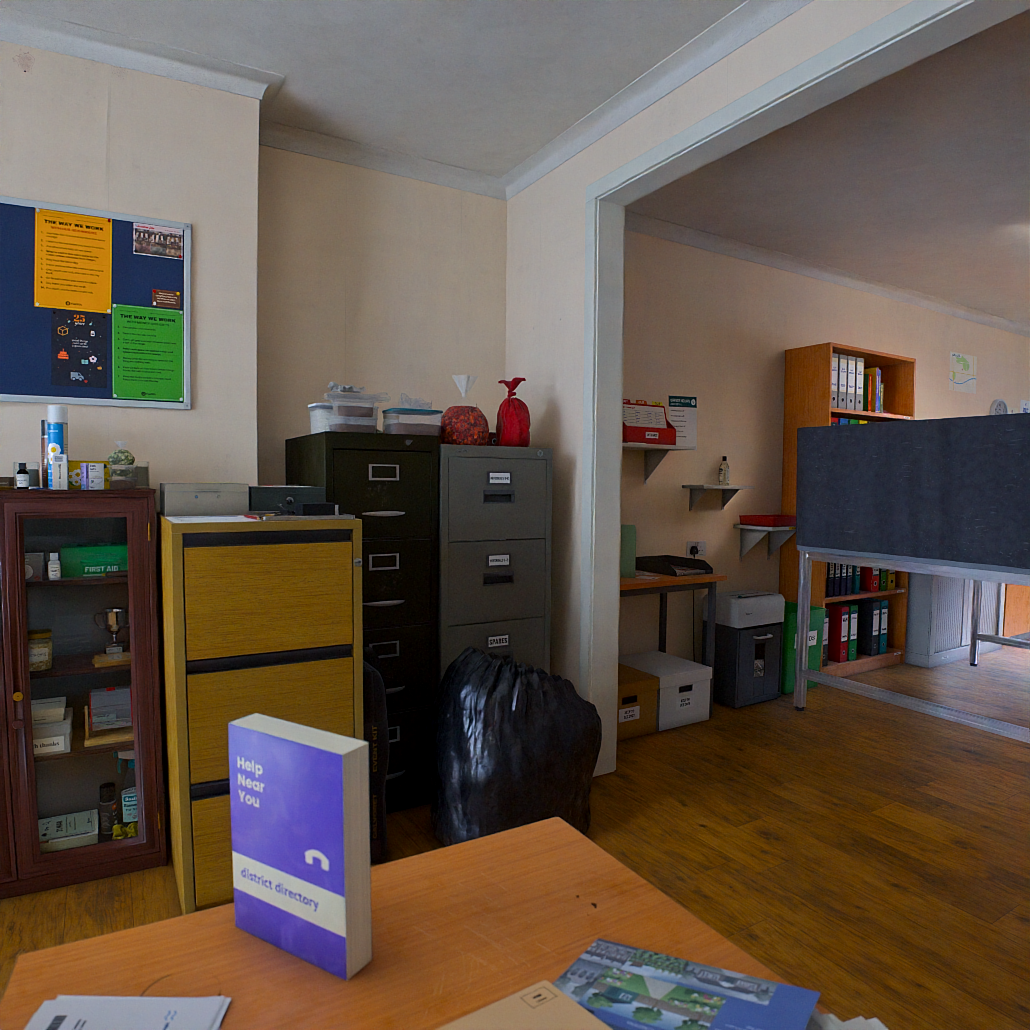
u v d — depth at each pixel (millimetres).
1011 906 1866
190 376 2274
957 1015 1470
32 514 1852
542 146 2833
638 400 3653
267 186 2696
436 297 3084
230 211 2318
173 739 1829
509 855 823
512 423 2682
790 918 1844
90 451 2150
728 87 2072
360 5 1957
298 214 2763
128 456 2048
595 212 2640
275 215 2719
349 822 603
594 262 2650
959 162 2854
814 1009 551
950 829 2315
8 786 1847
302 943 630
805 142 2742
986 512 2735
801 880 2027
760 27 1949
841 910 1875
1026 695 3807
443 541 2484
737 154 2867
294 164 2743
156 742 2037
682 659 3594
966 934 1752
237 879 671
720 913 1871
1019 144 2669
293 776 624
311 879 619
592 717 2226
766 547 4267
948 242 3830
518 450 2620
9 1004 555
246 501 2104
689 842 2257
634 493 3713
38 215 2032
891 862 2116
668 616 3883
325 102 2492
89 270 2111
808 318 4364
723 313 3981
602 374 2688
